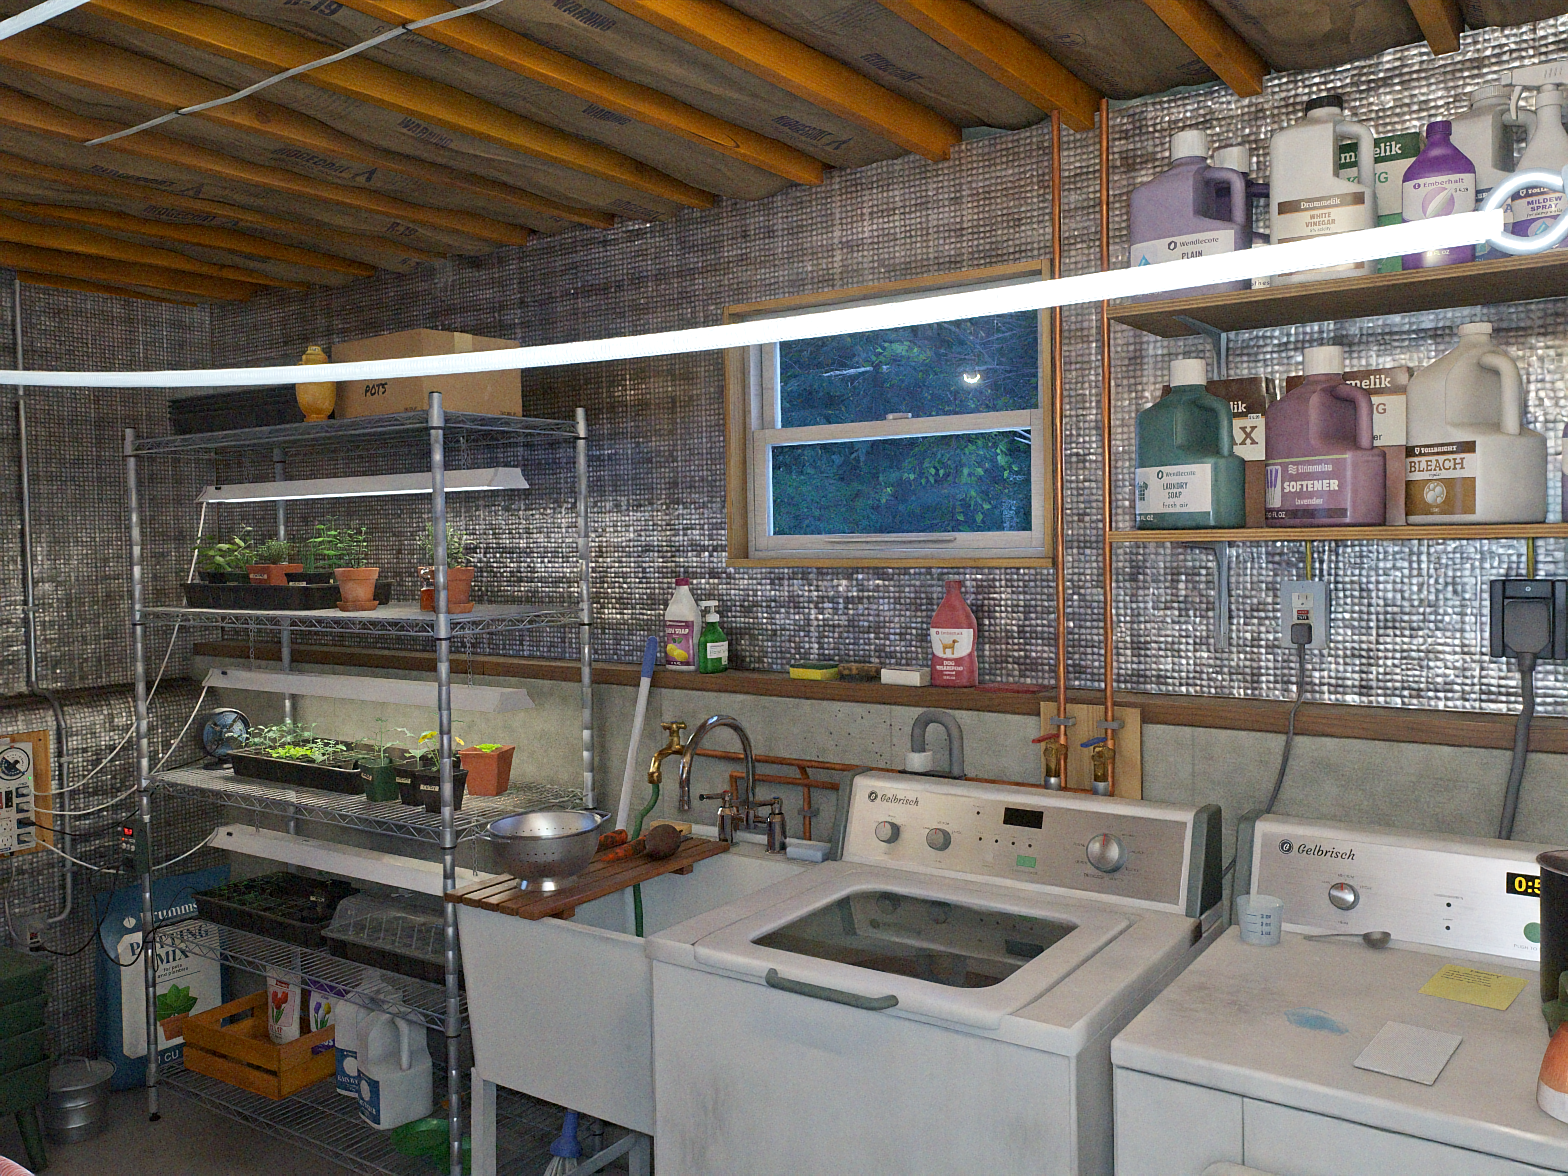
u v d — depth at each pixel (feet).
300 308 12.513
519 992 7.443
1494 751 6.428
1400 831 6.194
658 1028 6.325
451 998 8.742
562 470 10.568
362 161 8.267
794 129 7.847
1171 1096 4.848
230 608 10.669
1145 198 6.831
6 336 11.758
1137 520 7.076
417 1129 9.771
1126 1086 4.948
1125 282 0.907
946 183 8.460
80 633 12.313
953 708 8.207
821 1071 5.771
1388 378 6.699
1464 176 5.957
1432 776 6.592
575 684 10.077
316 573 10.268
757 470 9.648
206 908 11.092
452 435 10.668
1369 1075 4.611
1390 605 7.012
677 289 9.810
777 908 6.706
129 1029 11.660
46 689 12.052
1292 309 6.699
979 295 0.973
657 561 10.022
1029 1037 5.160
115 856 12.079
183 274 12.404
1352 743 6.805
